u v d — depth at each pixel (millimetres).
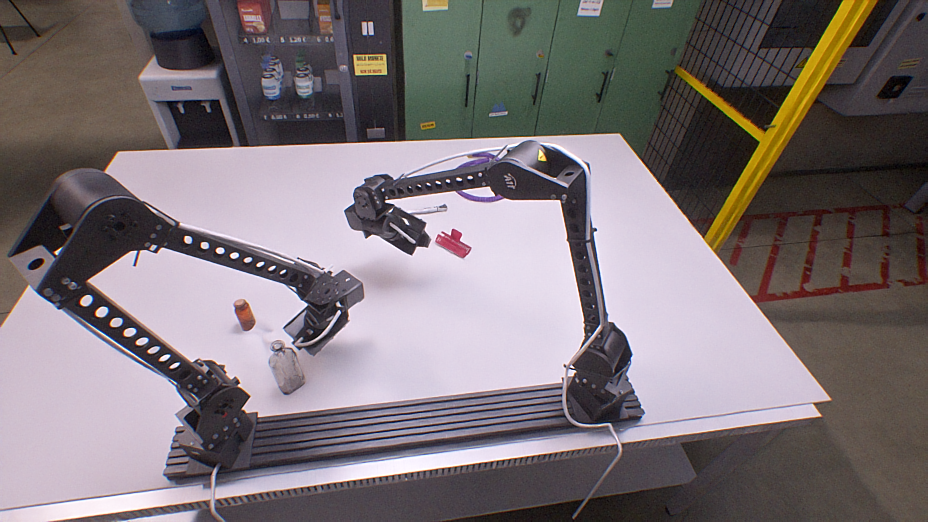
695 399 1034
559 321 1174
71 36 4511
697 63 2570
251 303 1168
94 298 539
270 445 889
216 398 750
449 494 1457
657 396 1034
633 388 1012
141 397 975
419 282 1247
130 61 4167
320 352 1075
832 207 3066
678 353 1121
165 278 1214
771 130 1602
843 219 2977
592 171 1676
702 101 2712
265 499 885
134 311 1133
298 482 872
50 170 2949
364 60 1725
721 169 3047
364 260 1296
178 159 1606
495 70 1892
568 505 1667
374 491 1453
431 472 923
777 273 2587
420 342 1108
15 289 2250
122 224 509
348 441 899
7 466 865
